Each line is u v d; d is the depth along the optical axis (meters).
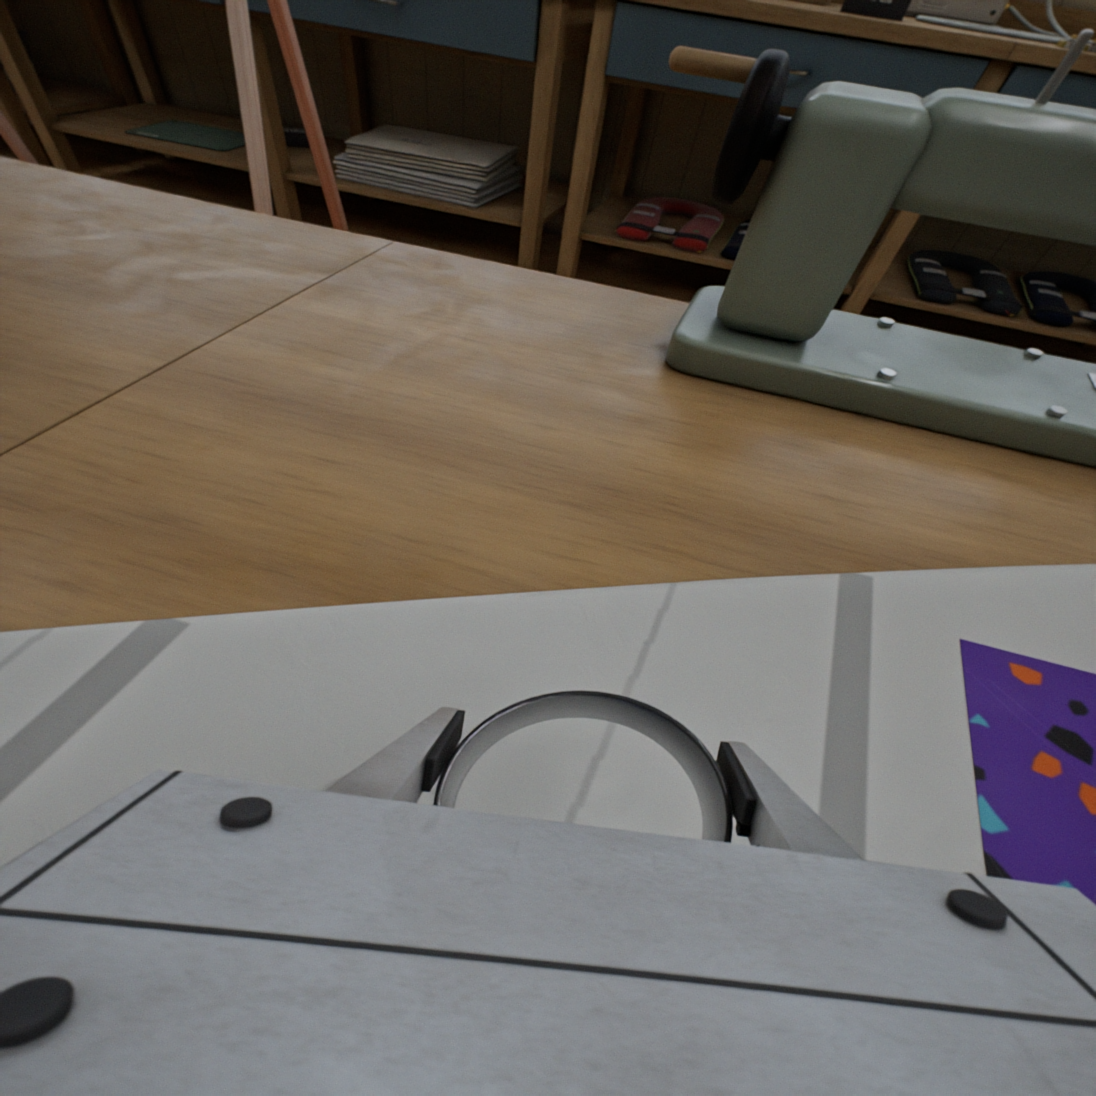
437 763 0.142
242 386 0.543
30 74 2.075
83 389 0.516
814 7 1.476
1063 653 0.423
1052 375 0.640
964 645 0.417
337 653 0.362
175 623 0.364
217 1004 0.055
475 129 2.307
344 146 2.381
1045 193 0.474
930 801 0.336
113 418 0.494
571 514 0.470
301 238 0.788
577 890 0.076
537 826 0.089
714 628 0.404
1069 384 0.629
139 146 2.155
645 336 0.693
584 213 1.933
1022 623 0.438
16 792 0.291
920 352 0.645
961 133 0.460
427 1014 0.056
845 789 0.336
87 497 0.430
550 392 0.588
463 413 0.549
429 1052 0.053
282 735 0.324
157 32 2.348
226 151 2.180
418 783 0.135
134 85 2.530
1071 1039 0.061
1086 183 0.463
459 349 0.628
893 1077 0.055
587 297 0.751
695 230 1.990
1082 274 2.149
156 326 0.599
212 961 0.060
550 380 0.604
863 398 0.602
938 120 0.459
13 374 0.521
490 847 0.083
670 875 0.080
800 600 0.430
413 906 0.070
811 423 0.600
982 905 0.079
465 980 0.060
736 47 1.487
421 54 2.166
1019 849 0.321
